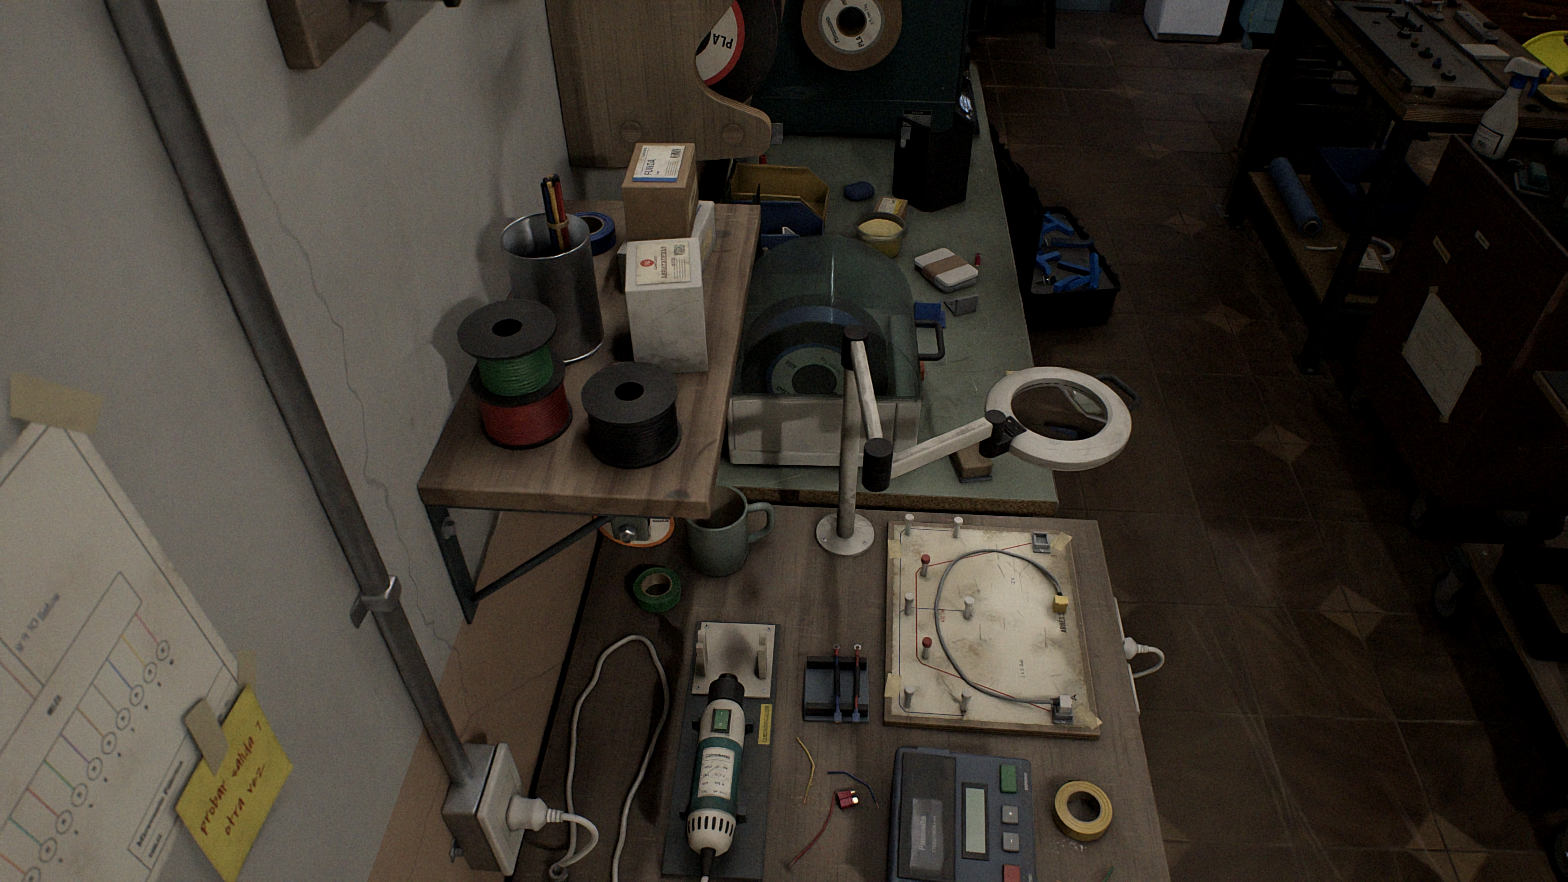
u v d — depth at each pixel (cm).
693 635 118.6
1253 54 471.6
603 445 74.5
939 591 121.3
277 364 52.0
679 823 100.5
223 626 50.4
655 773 105.3
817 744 107.9
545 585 108.6
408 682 71.8
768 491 141.4
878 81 211.2
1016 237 289.3
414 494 73.6
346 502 59.5
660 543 85.0
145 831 44.3
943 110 214.6
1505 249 205.4
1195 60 464.9
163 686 45.4
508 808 85.3
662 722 109.3
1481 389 212.3
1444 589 220.0
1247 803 191.6
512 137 91.2
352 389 63.3
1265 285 324.3
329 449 57.0
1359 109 332.2
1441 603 221.4
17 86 35.6
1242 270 331.4
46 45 36.8
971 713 109.2
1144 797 102.9
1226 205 354.7
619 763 106.2
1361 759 198.1
